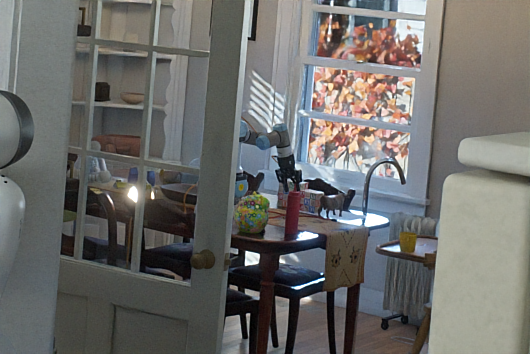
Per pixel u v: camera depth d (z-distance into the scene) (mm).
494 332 728
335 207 6021
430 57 7262
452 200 743
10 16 2096
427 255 5261
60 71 2188
